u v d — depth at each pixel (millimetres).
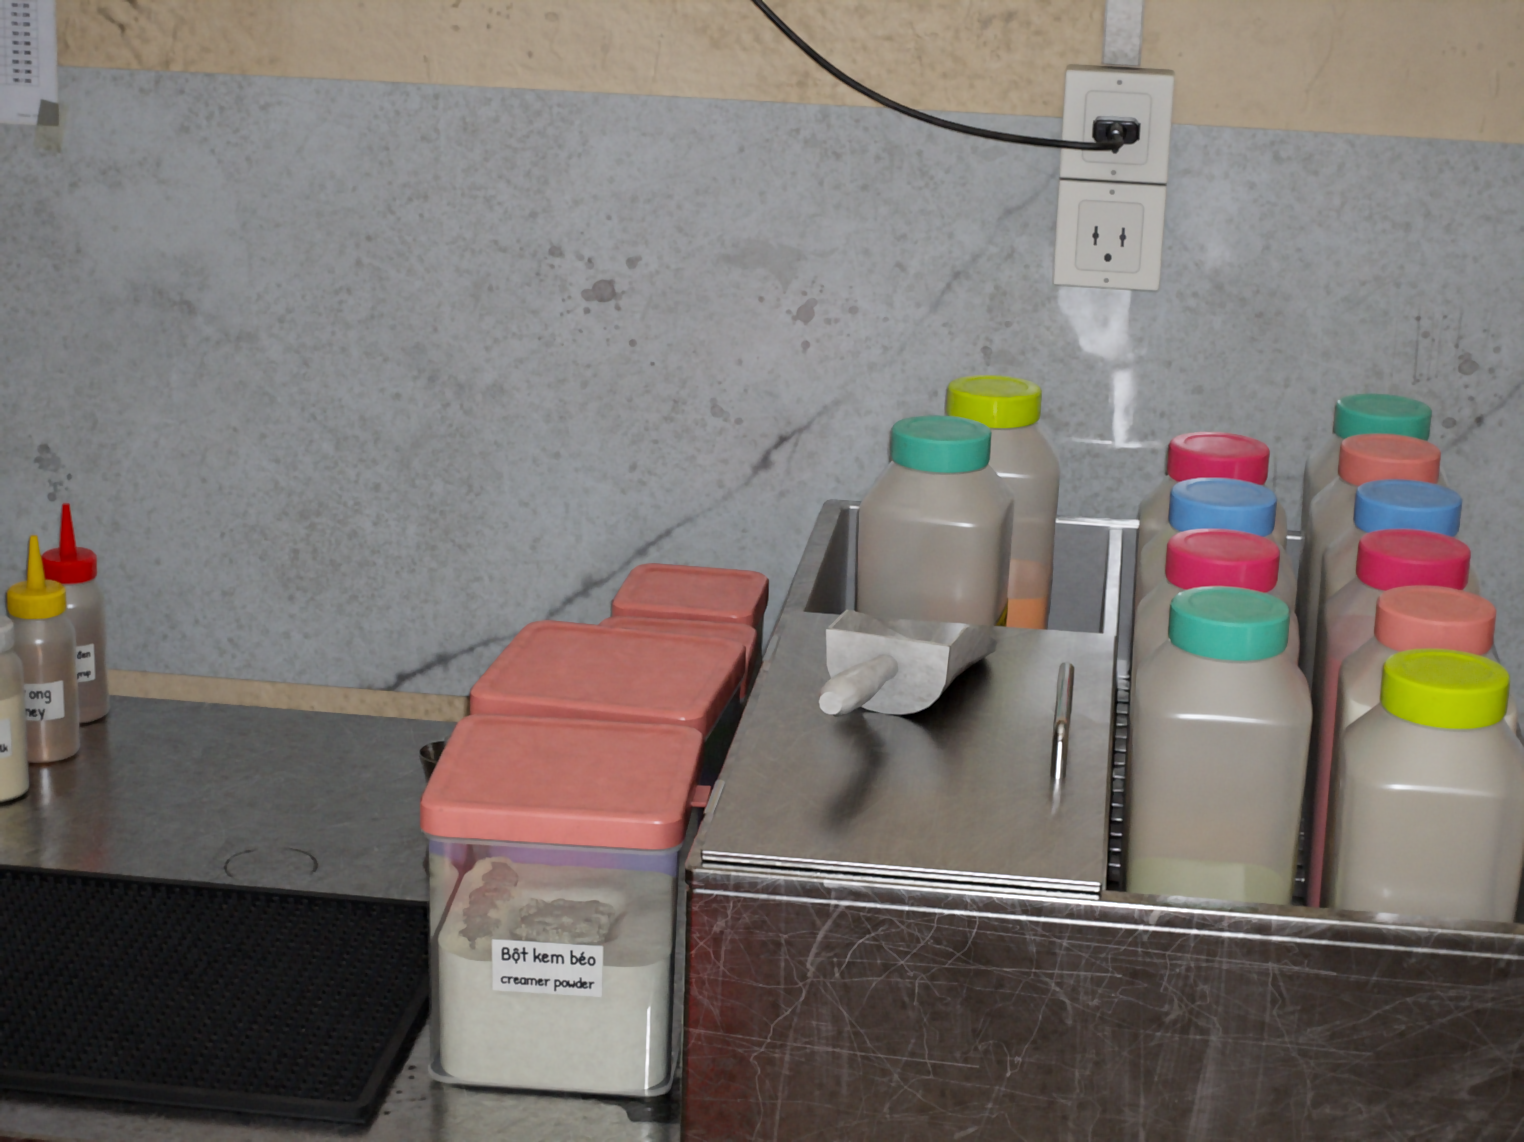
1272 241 2334
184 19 2396
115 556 2544
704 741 1900
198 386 2487
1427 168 2301
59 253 2467
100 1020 1901
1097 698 1909
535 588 2503
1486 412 2353
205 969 1978
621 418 2447
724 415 2435
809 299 2396
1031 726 1858
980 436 2062
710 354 2421
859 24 2328
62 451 2520
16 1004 1918
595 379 2440
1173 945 1632
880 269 2381
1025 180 2345
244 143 2417
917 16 2320
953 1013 1662
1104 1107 1668
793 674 1934
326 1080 1825
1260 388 2371
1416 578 1828
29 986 1945
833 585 2272
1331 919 1616
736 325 2410
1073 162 2303
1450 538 1870
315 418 2482
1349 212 2319
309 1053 1865
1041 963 1646
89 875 2097
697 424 2440
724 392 2429
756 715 1861
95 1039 1872
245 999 1930
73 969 1962
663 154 2376
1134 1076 1659
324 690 2561
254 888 2086
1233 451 2048
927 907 1645
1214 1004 1640
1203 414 2384
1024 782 1770
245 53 2398
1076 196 2311
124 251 2459
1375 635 1757
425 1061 1872
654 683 1993
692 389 2432
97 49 2413
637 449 2454
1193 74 2306
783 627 2042
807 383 2417
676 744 1889
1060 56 2315
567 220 2402
